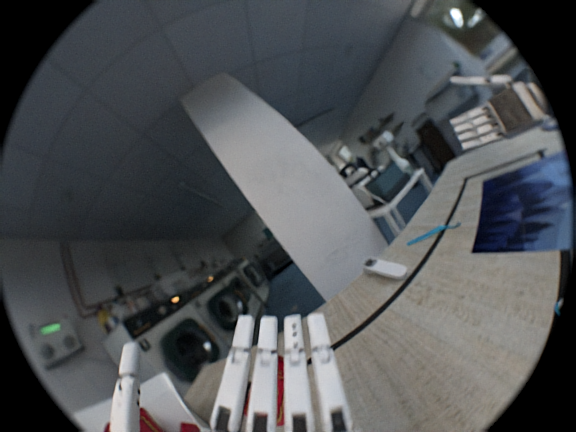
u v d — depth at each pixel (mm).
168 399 95
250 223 5398
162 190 1451
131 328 460
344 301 342
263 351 77
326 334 85
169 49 363
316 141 3307
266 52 766
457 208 234
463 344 57
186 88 708
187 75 615
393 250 369
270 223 647
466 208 202
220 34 452
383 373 110
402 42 768
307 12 454
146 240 1893
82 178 489
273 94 1314
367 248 637
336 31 698
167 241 2443
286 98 1480
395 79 1411
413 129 1850
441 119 1228
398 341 141
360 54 1103
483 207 148
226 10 294
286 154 681
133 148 769
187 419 83
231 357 68
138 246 1652
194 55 507
